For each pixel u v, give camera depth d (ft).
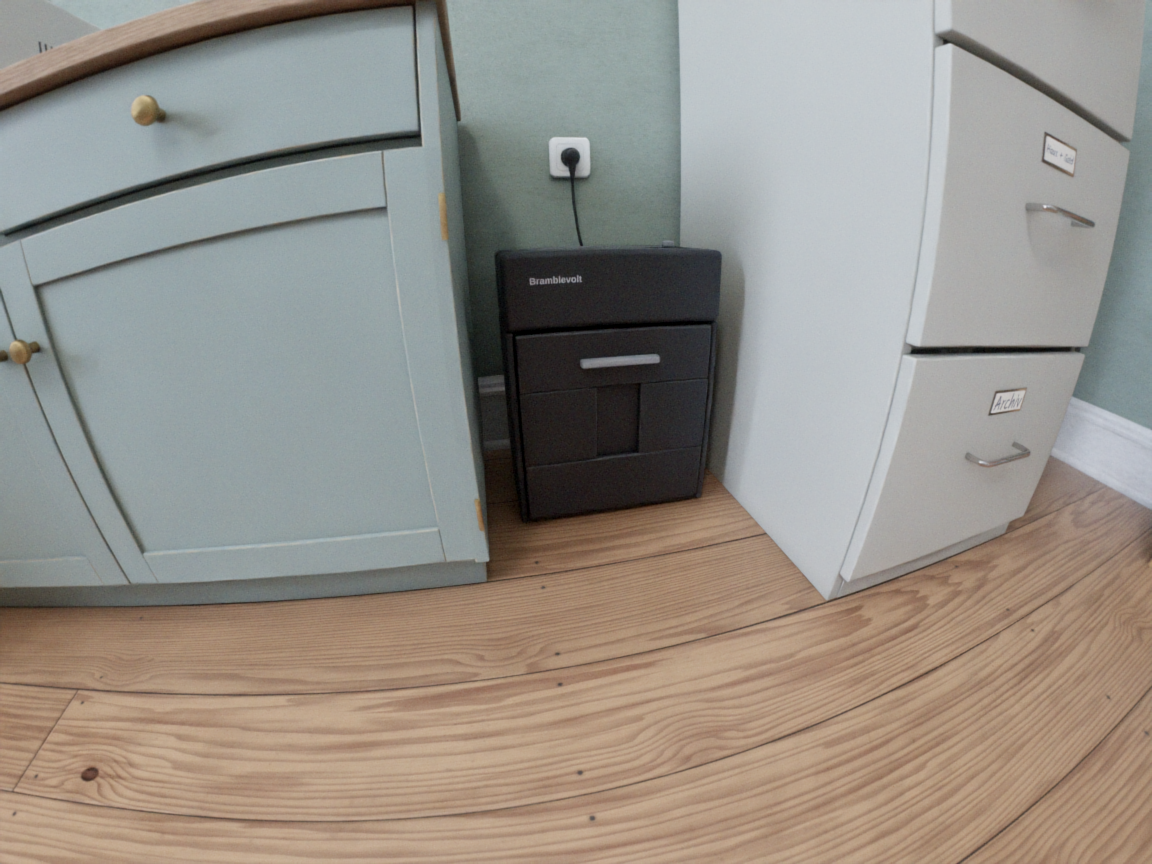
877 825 0.956
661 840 1.029
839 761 1.172
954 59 0.860
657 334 2.147
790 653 1.612
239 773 1.129
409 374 1.451
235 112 0.975
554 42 2.301
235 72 0.922
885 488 1.507
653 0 2.253
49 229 0.970
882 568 1.737
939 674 1.389
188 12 0.762
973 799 0.936
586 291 1.993
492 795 1.172
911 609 1.719
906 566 1.904
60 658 1.376
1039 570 1.774
